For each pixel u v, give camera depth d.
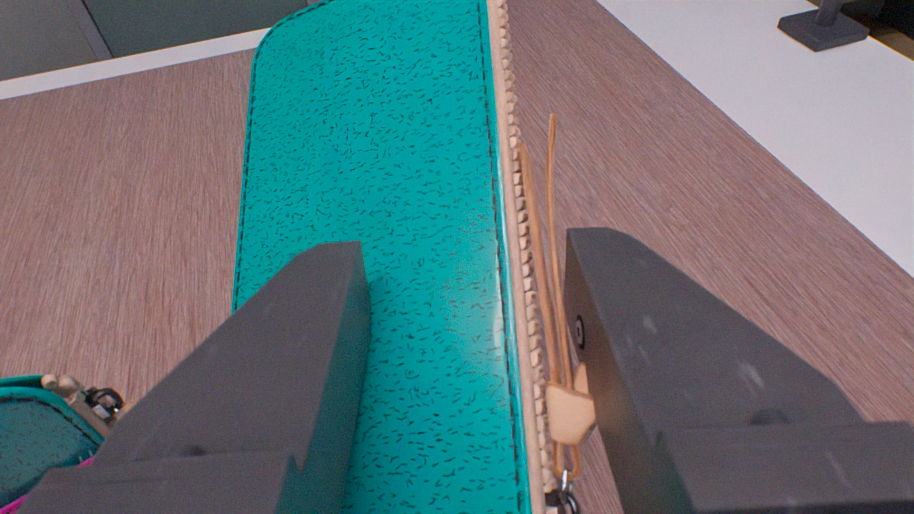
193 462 0.082
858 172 0.466
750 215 0.440
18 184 0.535
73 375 0.386
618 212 0.453
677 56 0.606
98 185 0.525
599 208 0.457
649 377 0.100
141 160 0.547
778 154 0.488
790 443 0.079
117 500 0.077
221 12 0.827
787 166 0.477
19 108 0.628
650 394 0.097
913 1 1.624
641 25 0.656
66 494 0.078
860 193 0.450
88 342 0.404
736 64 0.587
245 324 0.120
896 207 0.437
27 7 1.148
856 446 0.078
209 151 0.549
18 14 1.152
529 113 0.553
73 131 0.590
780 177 0.466
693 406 0.094
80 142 0.575
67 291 0.438
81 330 0.412
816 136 0.500
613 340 0.109
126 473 0.081
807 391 0.096
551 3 0.707
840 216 0.432
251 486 0.078
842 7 1.719
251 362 0.109
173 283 0.436
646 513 0.092
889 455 0.077
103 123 0.596
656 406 0.095
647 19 0.665
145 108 0.610
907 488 0.073
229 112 0.593
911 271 0.395
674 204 0.454
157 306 0.422
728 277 0.401
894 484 0.073
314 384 0.103
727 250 0.418
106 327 0.412
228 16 0.834
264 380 0.105
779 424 0.082
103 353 0.396
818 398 0.095
